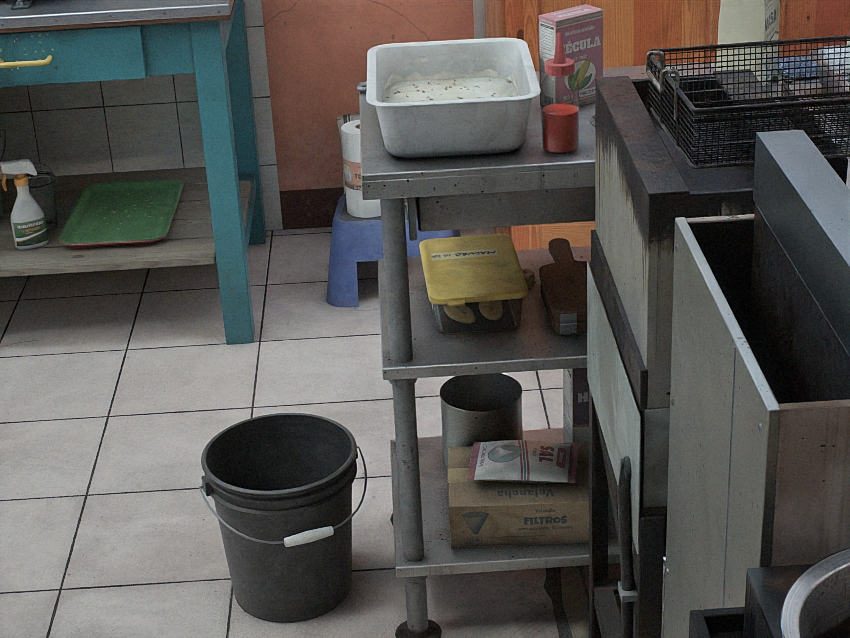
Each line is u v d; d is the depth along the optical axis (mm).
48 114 4297
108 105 4293
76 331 3952
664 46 3696
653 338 1936
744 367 1490
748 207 1865
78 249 3829
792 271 1640
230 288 3776
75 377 3729
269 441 2933
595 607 2635
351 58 4267
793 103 1871
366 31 4235
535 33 3664
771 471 1433
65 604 2917
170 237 3869
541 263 2849
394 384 2542
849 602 1226
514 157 2387
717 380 1621
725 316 1574
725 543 1624
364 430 3443
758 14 2516
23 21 3432
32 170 3781
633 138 2018
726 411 1585
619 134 2054
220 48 3511
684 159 2092
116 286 4185
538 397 3540
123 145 4347
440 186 2365
